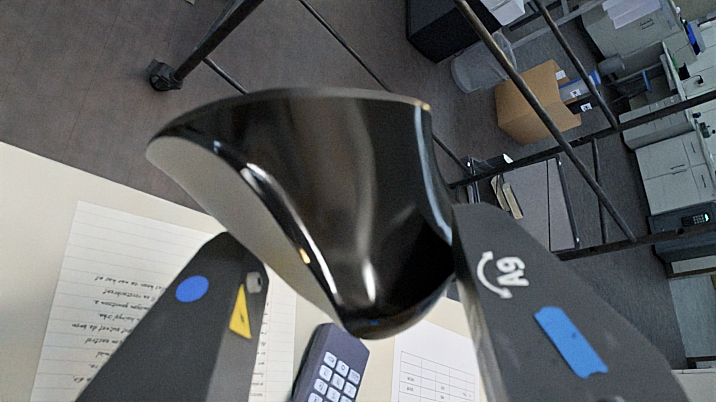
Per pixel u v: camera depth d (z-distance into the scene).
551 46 4.424
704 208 4.902
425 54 2.450
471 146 2.531
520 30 3.831
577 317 0.103
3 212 0.241
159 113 1.234
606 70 5.797
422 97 2.292
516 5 2.104
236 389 0.117
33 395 0.228
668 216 5.136
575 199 3.598
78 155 1.054
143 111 1.202
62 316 0.247
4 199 0.243
